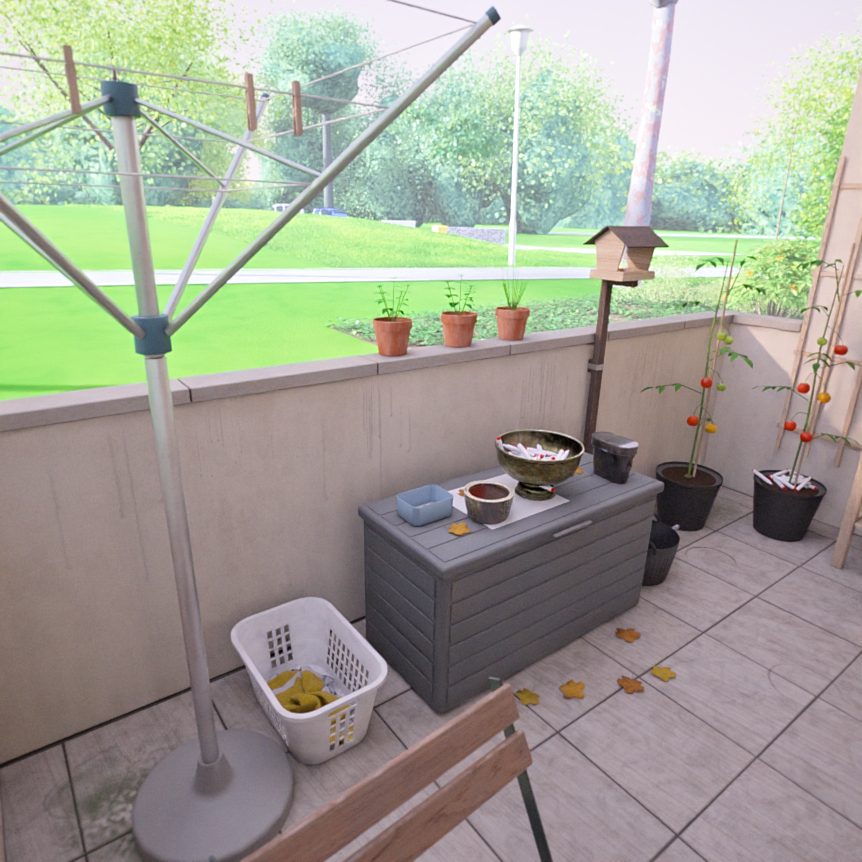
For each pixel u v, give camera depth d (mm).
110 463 1609
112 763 1674
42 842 1455
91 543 1638
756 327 3238
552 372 2574
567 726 1839
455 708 1896
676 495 2959
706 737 1804
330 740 1695
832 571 2697
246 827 1448
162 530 1747
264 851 601
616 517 2120
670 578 2619
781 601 2472
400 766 705
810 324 3021
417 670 1895
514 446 2199
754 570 2693
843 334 2912
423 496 1994
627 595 2331
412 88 939
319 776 1652
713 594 2511
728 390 3428
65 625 1658
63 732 1740
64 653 1678
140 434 1634
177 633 1869
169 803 1493
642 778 1666
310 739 1621
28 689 1647
